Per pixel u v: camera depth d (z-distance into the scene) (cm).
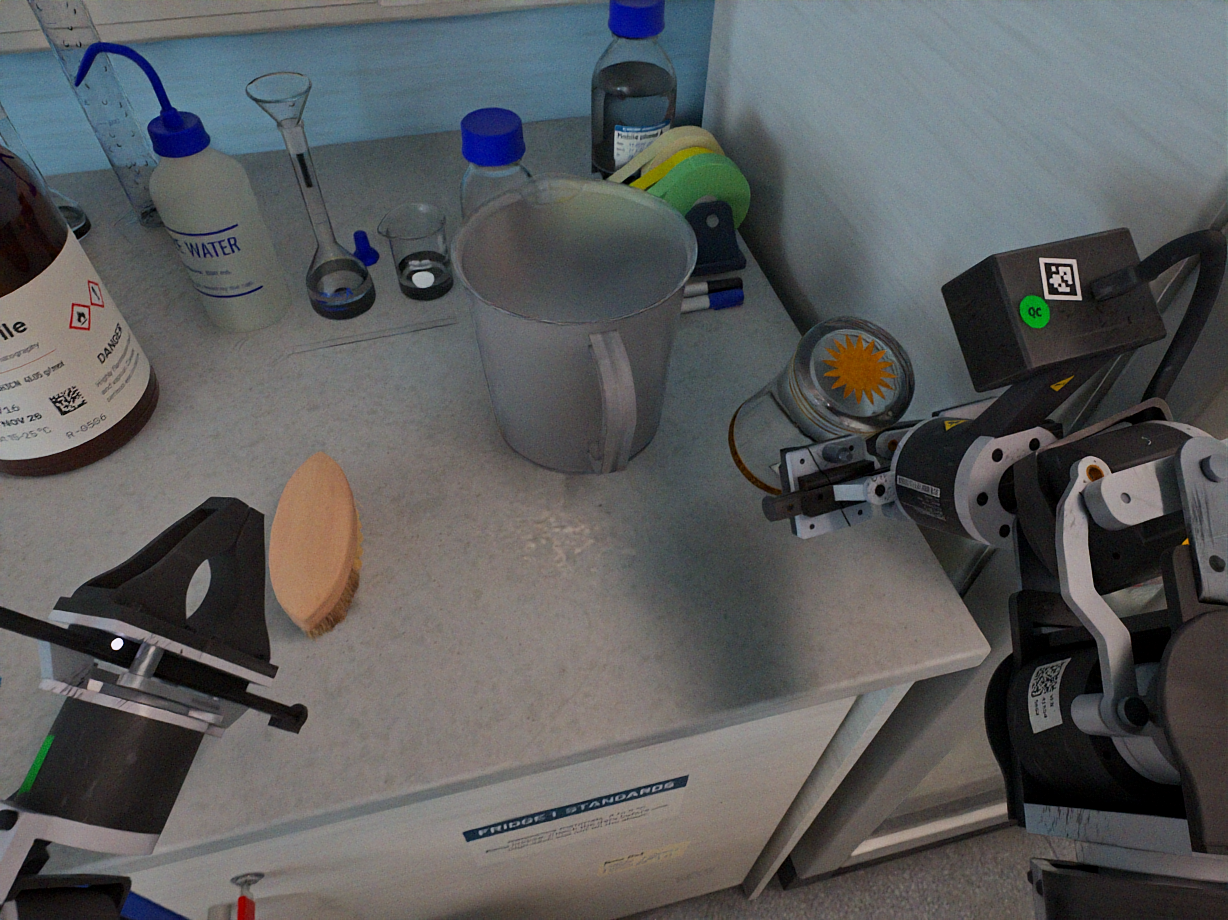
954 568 59.2
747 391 65.4
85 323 54.3
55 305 51.7
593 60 90.4
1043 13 41.5
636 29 72.0
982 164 48.1
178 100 83.1
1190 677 23.6
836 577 54.1
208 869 58.5
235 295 66.2
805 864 105.7
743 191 71.1
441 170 86.8
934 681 64.6
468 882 78.8
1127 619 27.8
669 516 57.2
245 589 37.4
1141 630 27.1
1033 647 31.9
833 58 62.4
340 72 84.9
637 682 49.1
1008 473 35.5
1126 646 25.5
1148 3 35.7
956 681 61.4
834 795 90.9
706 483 59.2
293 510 52.2
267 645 38.4
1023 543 33.9
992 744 30.8
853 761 75.2
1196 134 34.6
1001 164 46.5
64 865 42.2
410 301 72.4
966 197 50.1
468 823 64.9
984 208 48.6
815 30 64.3
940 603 52.9
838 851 100.8
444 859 70.9
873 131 58.8
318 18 75.6
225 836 43.3
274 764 45.7
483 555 54.9
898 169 56.6
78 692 31.2
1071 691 27.7
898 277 59.1
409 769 45.6
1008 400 32.4
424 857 69.0
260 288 67.0
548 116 94.1
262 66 82.6
